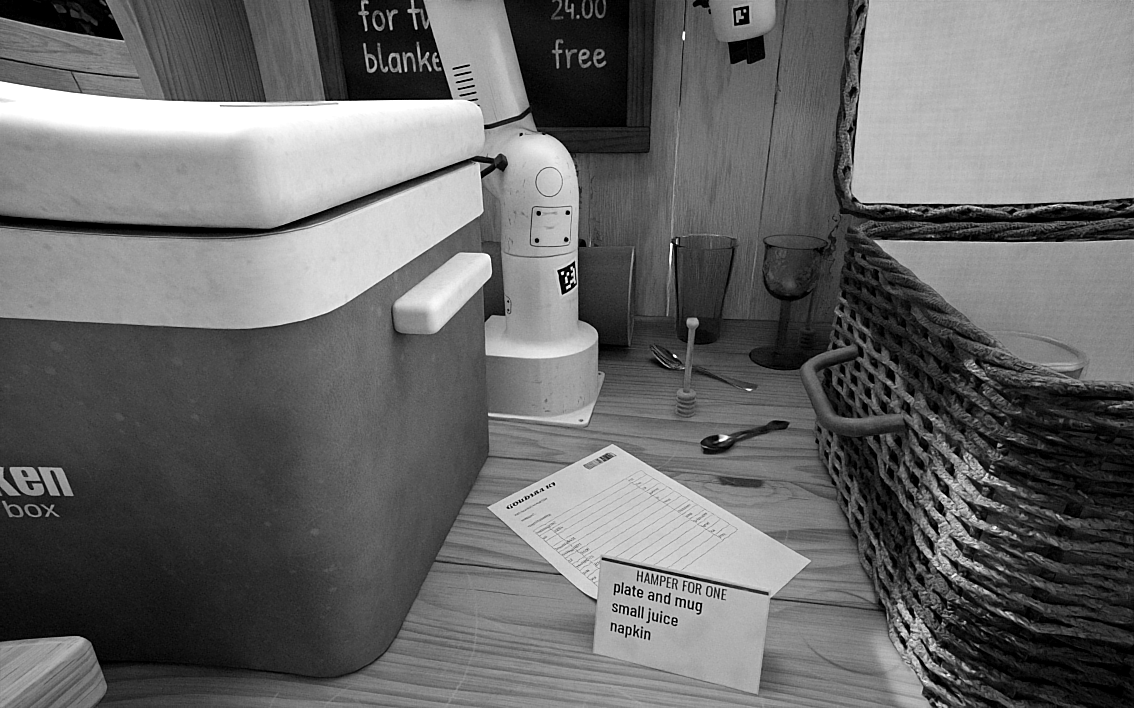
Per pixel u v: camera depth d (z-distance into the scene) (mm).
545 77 803
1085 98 520
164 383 280
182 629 360
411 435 383
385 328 335
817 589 424
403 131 337
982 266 526
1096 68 517
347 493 317
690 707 345
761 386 706
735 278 880
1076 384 249
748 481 538
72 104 284
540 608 411
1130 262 510
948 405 324
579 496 519
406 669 370
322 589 331
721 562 447
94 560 342
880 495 404
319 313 271
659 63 783
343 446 306
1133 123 518
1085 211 518
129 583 348
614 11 759
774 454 577
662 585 360
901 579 368
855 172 550
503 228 591
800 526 484
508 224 581
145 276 253
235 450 291
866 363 447
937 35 529
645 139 805
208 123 229
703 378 727
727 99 787
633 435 610
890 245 531
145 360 276
